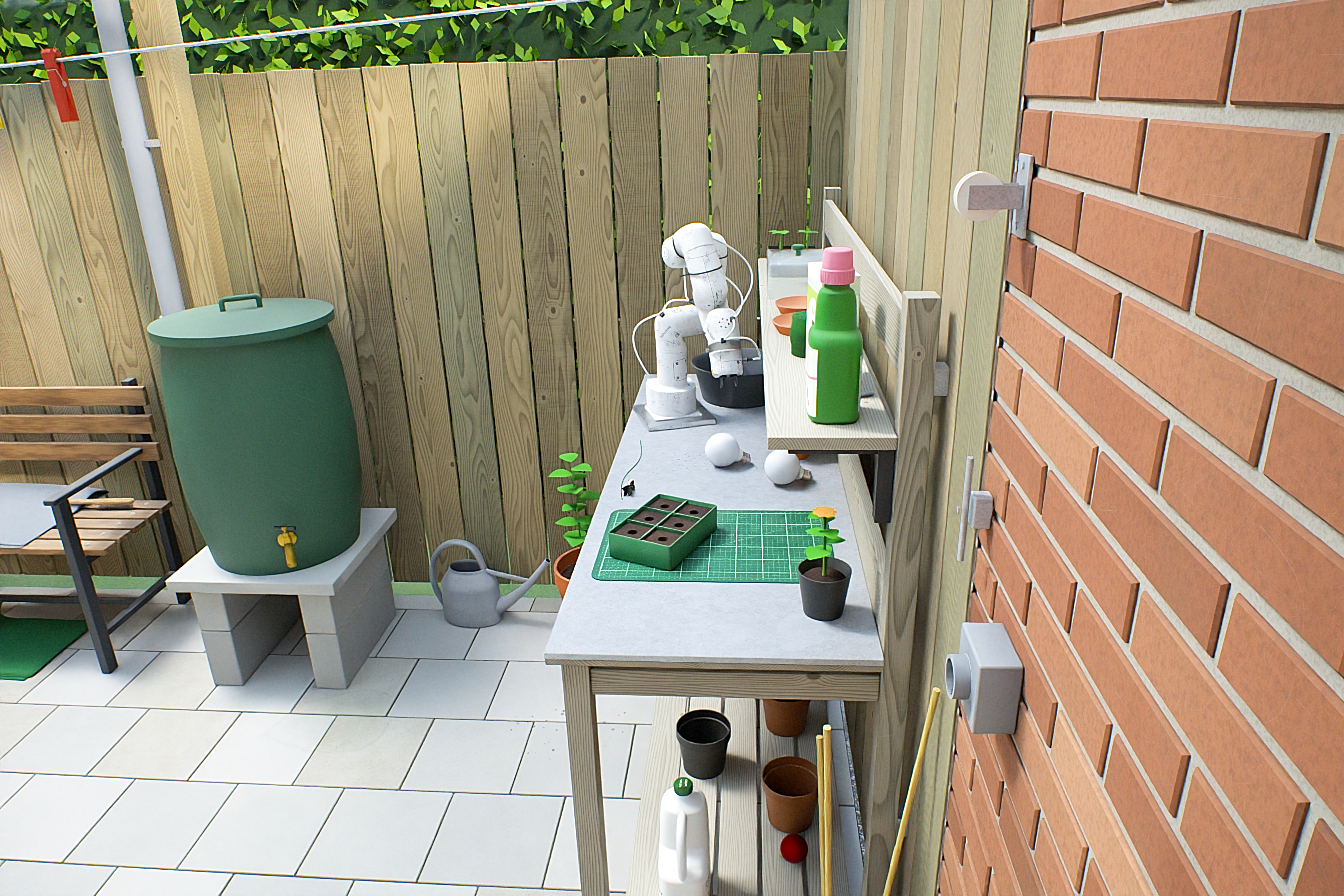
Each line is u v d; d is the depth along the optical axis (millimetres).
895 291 1402
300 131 2777
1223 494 529
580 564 1718
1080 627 759
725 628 1501
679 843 1700
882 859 1582
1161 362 610
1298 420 455
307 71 2710
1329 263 437
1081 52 756
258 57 3351
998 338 1011
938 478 1330
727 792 2096
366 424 3126
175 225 2915
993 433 1033
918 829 1466
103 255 2970
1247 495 503
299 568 2720
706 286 2141
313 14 3282
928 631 1398
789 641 1461
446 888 2105
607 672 1488
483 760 2514
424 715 2704
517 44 3243
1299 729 452
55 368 3134
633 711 2697
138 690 2847
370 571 3005
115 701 2796
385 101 2726
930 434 1397
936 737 1333
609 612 1557
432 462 3159
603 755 2520
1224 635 535
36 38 3360
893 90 1747
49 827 2304
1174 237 591
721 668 1436
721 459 2103
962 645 985
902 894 1610
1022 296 939
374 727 2655
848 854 2171
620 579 1657
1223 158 528
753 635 1480
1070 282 785
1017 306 941
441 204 2828
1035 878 872
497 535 3246
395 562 3319
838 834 1967
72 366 3138
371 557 3013
